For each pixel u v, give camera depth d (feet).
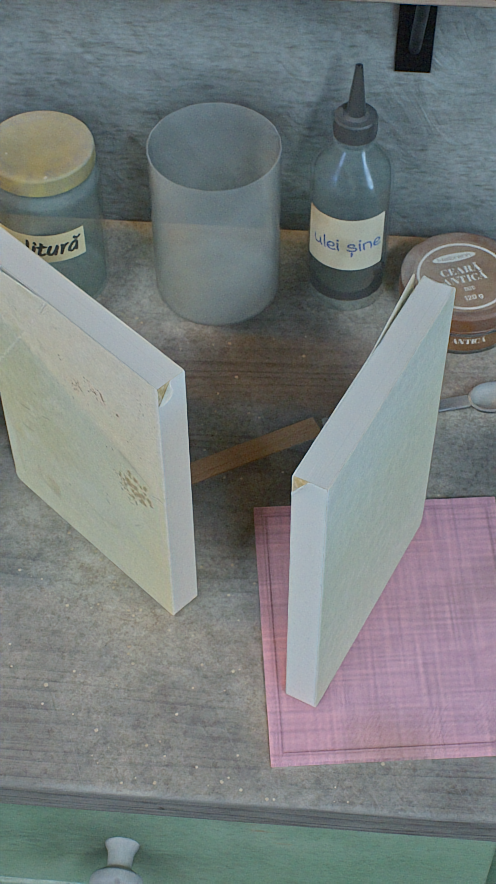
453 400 3.282
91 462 2.824
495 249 3.440
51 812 2.964
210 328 3.451
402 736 2.789
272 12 3.176
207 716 2.836
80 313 2.541
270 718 2.814
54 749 2.795
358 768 2.768
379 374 2.431
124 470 2.726
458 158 3.442
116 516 2.889
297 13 3.173
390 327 2.494
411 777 2.756
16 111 3.445
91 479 2.875
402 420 2.563
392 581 3.001
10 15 3.239
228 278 3.550
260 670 2.897
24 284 2.585
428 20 3.147
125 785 2.750
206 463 3.201
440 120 3.361
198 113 3.405
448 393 3.326
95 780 2.756
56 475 3.005
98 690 2.872
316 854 3.012
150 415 2.506
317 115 3.380
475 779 2.753
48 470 3.023
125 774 2.763
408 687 2.853
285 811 2.738
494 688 2.850
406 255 3.428
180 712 2.842
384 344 2.471
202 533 3.096
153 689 2.872
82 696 2.864
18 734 2.815
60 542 3.085
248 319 3.468
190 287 3.532
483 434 3.254
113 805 2.782
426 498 3.148
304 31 3.207
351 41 3.217
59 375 2.696
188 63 3.299
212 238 3.634
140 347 2.493
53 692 2.870
